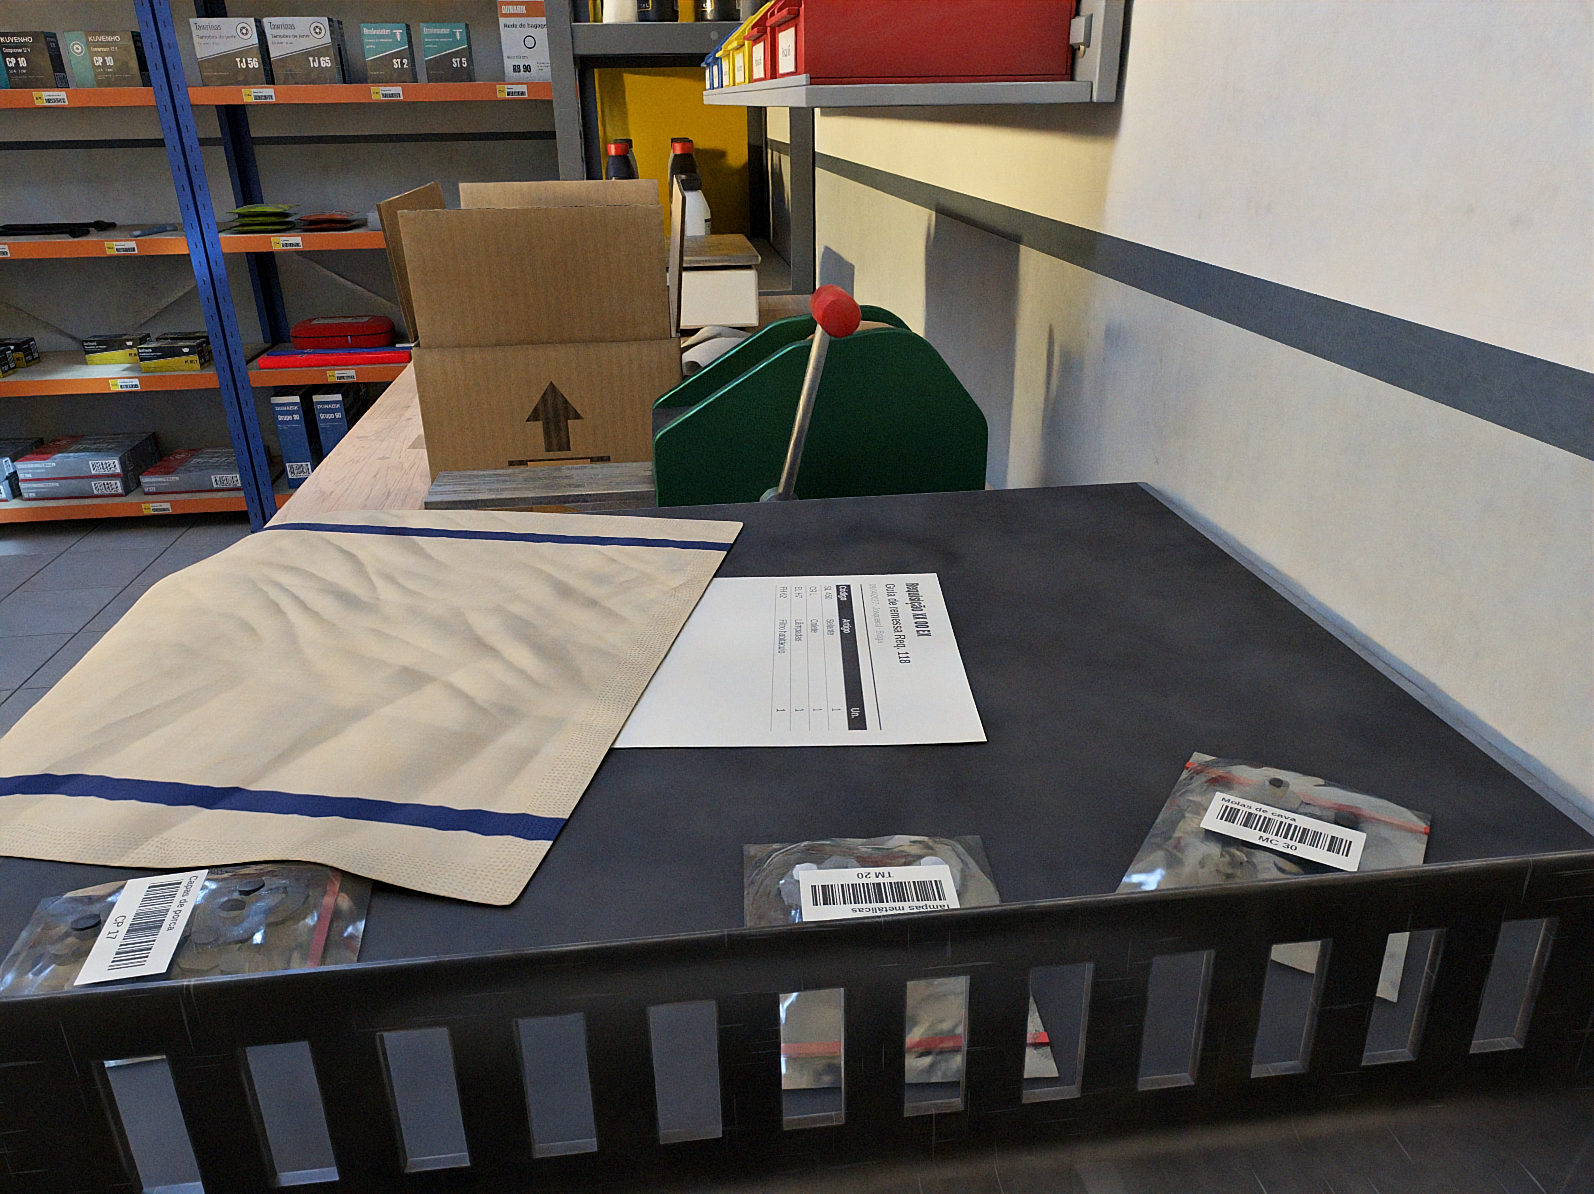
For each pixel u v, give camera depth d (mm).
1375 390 446
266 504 3449
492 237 796
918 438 732
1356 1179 223
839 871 298
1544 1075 239
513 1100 209
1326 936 218
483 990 199
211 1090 200
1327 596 487
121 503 3398
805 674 430
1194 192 583
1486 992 274
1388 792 352
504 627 469
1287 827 313
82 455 3425
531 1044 263
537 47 3087
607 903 309
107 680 437
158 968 269
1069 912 208
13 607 2986
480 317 823
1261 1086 230
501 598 496
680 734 390
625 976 201
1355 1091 234
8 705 2494
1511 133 367
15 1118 197
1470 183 387
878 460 735
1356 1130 233
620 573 521
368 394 3787
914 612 480
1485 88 377
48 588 3102
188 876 301
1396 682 424
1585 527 348
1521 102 362
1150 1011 270
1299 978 279
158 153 3432
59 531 3521
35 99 2948
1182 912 211
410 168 3532
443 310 817
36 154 3394
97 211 3476
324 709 409
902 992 210
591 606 487
